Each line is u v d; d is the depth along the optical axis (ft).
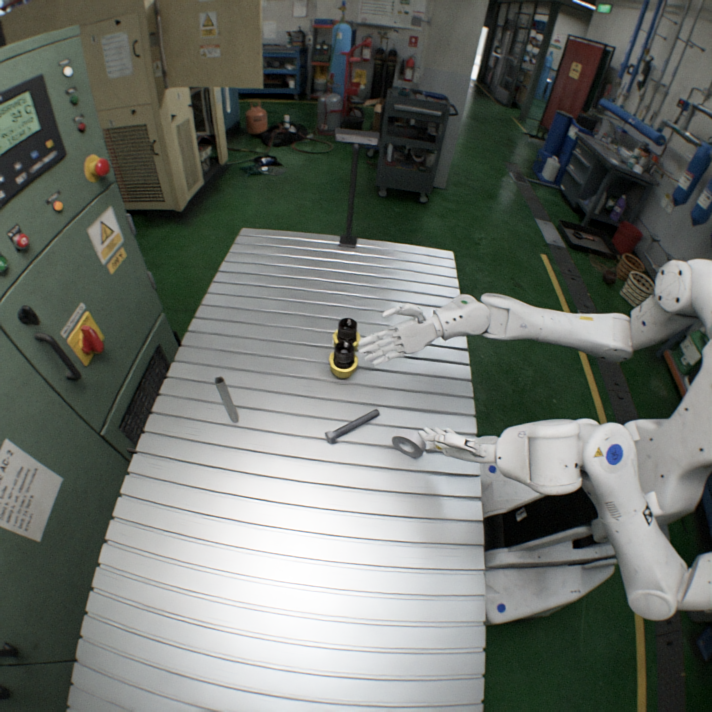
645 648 3.353
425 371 2.972
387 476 2.405
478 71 26.061
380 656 1.705
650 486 1.723
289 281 3.498
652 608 1.305
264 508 2.196
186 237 7.877
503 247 8.684
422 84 7.958
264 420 2.580
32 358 1.744
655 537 1.336
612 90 9.220
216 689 1.488
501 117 18.092
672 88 6.977
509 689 3.209
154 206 8.039
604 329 2.356
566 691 3.125
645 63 7.152
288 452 2.449
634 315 2.119
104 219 2.223
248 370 2.847
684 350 6.135
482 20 6.351
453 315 2.577
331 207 9.047
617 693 3.004
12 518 1.545
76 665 1.382
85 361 2.267
